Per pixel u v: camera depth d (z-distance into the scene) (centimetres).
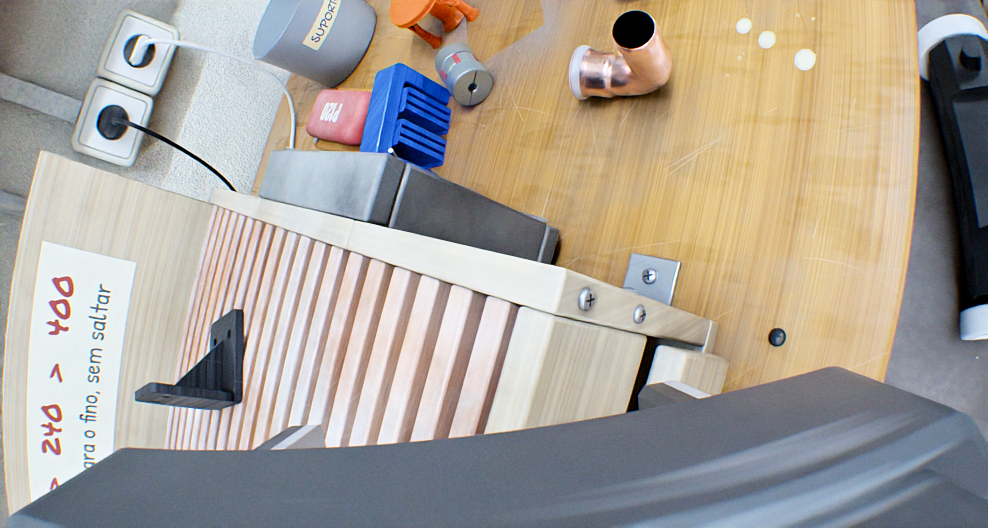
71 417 27.0
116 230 28.8
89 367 28.0
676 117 26.7
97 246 28.0
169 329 32.3
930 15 85.1
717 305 23.0
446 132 38.9
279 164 26.8
